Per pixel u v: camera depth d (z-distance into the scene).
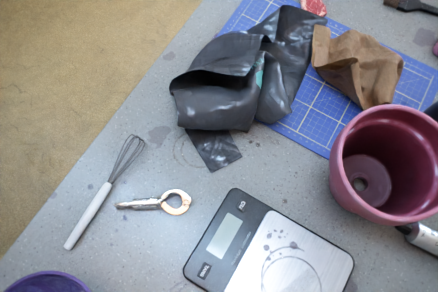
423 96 0.608
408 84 0.615
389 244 0.525
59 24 1.719
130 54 1.676
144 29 1.727
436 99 0.611
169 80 0.605
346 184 0.423
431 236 0.498
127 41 1.700
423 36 0.655
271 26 0.596
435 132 0.451
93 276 0.496
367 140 0.521
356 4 0.675
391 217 0.411
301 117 0.587
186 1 1.793
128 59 1.666
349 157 0.552
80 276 0.495
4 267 0.496
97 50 1.677
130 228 0.520
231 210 0.516
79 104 1.579
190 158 0.559
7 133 1.521
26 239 0.509
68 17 1.735
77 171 0.546
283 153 0.567
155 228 0.521
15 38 1.684
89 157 0.554
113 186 0.540
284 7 0.603
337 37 0.631
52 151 1.501
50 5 1.756
